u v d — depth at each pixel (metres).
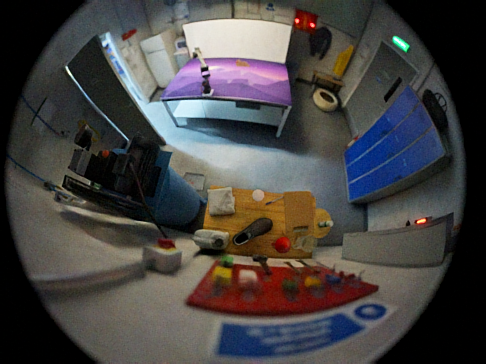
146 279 0.265
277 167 2.055
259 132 2.271
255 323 0.171
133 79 1.952
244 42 1.722
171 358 0.055
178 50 2.043
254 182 1.987
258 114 2.111
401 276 0.157
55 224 0.200
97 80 0.856
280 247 0.852
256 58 2.006
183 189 1.109
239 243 0.881
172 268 0.388
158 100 2.701
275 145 2.182
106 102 1.264
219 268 0.395
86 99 1.081
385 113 0.967
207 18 1.445
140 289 0.206
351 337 0.061
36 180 0.368
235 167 2.070
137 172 0.559
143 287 0.220
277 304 0.230
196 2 1.066
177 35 1.915
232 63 1.947
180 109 2.216
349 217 1.744
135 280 0.235
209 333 0.133
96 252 0.259
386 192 1.146
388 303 0.087
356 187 1.633
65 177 0.378
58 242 0.141
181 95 1.670
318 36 1.526
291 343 0.101
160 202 0.807
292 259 0.835
